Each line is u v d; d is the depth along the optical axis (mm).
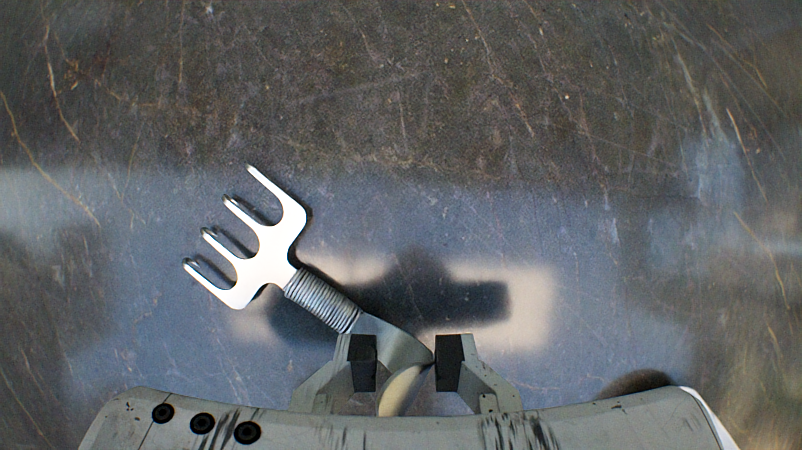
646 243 206
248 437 88
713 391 218
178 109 188
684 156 205
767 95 209
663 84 202
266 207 194
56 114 181
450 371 133
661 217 206
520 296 203
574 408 98
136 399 93
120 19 180
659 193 205
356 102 193
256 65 189
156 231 191
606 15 198
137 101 185
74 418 192
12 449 187
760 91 208
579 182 202
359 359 132
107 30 180
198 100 188
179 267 192
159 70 185
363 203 196
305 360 199
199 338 195
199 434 87
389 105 194
